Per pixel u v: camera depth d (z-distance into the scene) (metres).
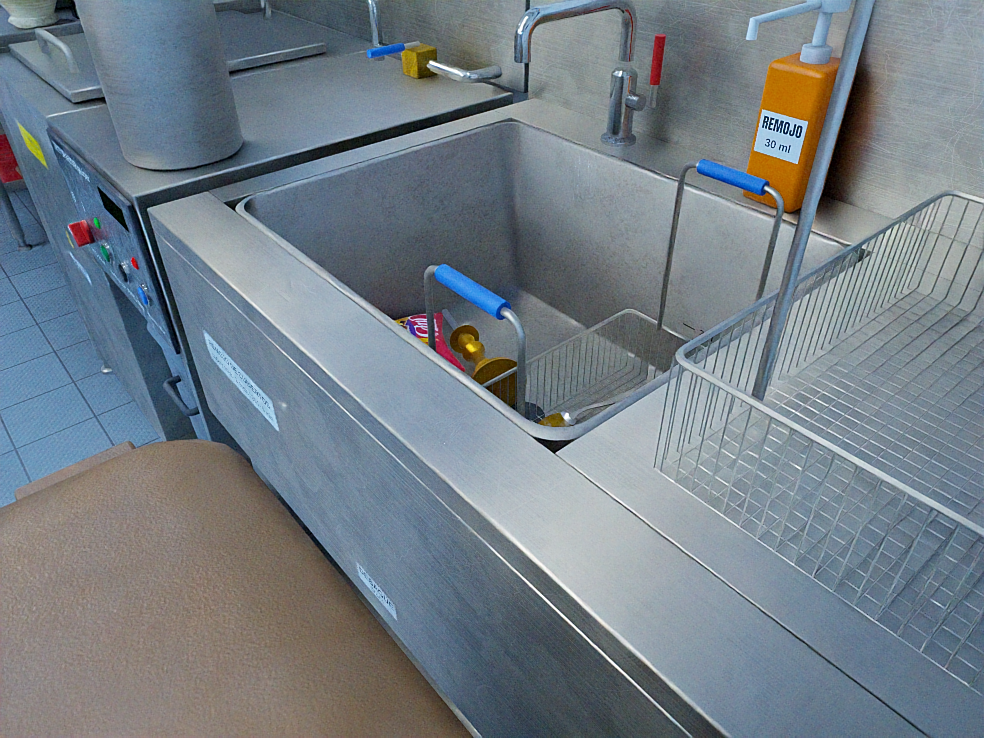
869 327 0.712
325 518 0.870
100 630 0.426
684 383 0.646
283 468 0.932
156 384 1.612
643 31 1.069
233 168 1.054
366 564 0.813
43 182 1.569
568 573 0.486
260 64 1.473
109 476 0.532
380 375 0.660
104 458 0.589
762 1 0.918
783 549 0.500
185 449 0.559
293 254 0.849
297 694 0.394
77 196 1.261
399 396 0.636
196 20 0.970
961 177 0.823
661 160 1.058
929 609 0.462
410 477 0.608
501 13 1.278
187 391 1.479
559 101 1.254
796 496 0.537
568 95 1.233
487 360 1.056
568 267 1.235
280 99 1.306
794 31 0.902
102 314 1.677
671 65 1.056
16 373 2.165
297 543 0.497
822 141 0.363
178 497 0.511
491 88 1.344
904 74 0.827
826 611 0.461
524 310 1.313
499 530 0.518
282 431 0.865
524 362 0.654
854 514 0.524
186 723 0.382
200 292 0.903
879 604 0.464
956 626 0.452
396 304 1.225
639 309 1.144
